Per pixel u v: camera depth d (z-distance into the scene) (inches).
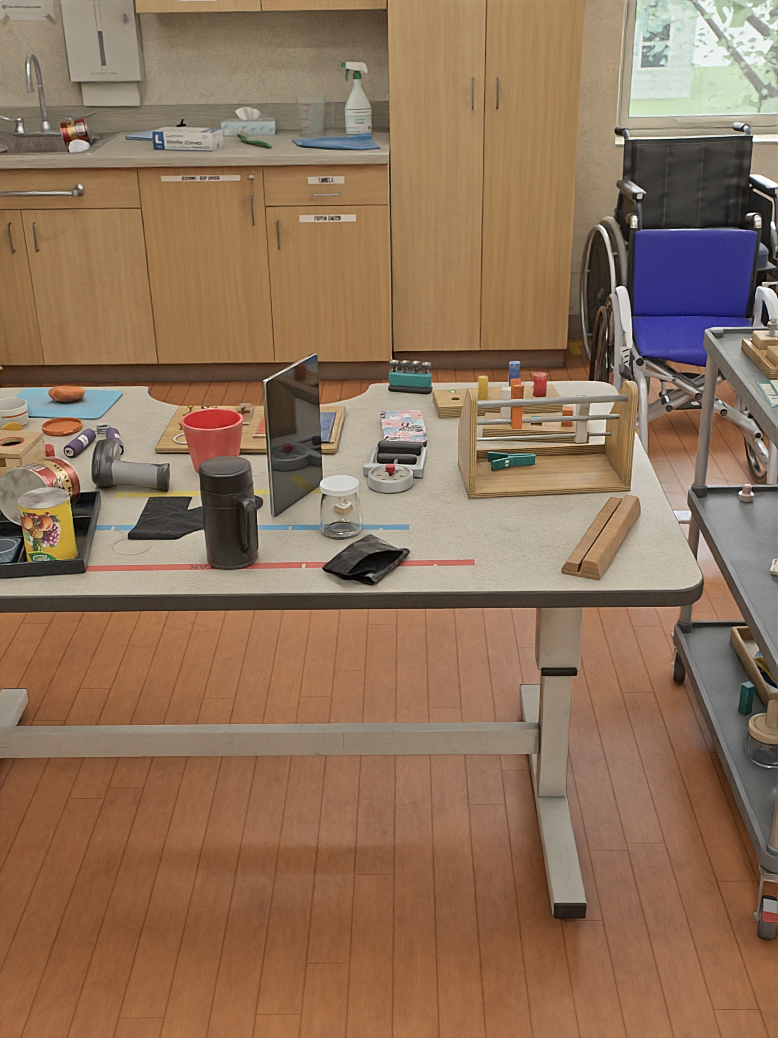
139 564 72.90
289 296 181.63
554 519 77.48
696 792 98.35
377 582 70.37
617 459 82.36
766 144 193.94
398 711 109.19
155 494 81.98
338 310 182.49
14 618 125.34
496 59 171.04
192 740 93.41
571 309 206.20
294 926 85.86
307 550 74.17
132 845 93.79
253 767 102.24
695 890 88.42
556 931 85.02
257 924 86.10
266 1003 79.78
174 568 72.34
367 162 171.33
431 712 108.96
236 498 69.76
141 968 82.67
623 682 112.79
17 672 116.13
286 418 77.06
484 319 187.70
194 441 83.05
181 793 99.33
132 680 114.51
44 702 111.49
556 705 90.91
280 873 90.69
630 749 103.60
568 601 69.39
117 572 72.03
